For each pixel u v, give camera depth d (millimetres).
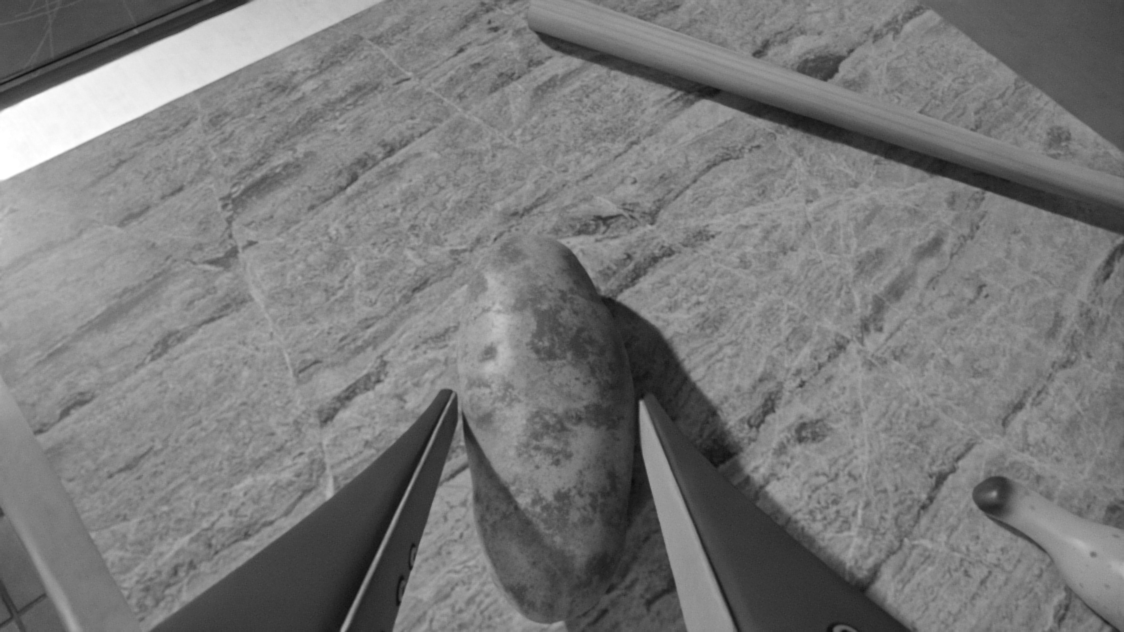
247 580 79
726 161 215
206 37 218
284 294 180
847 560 165
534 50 228
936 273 204
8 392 164
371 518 95
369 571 84
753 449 174
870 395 184
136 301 175
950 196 218
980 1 265
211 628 71
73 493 154
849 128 218
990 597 164
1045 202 221
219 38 219
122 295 176
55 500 155
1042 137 234
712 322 189
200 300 177
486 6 234
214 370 169
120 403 164
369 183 198
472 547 157
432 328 180
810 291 197
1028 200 220
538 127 213
